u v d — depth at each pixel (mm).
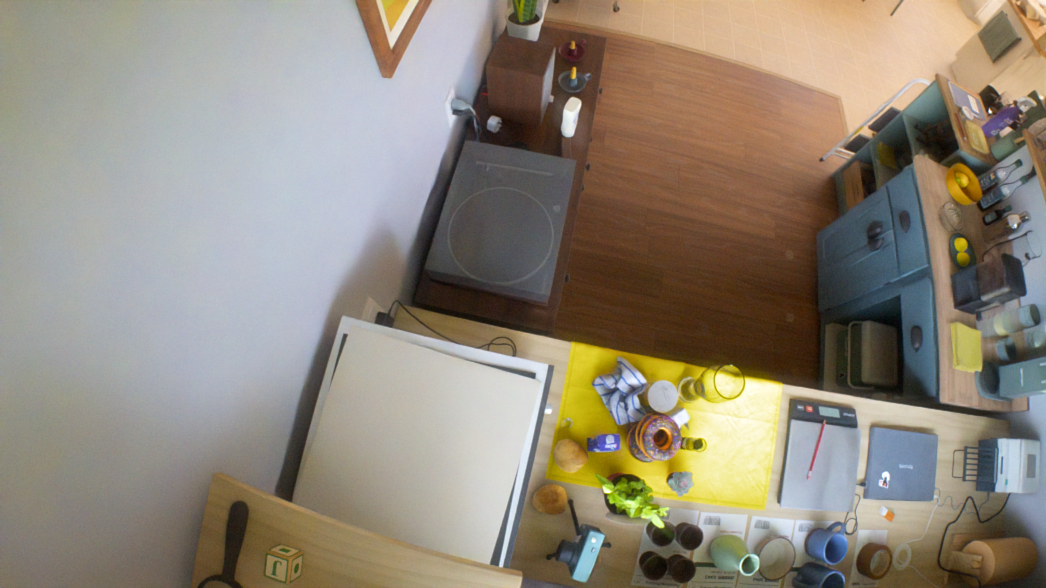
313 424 677
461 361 706
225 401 494
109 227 287
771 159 2333
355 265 839
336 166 675
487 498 637
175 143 342
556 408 1069
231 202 447
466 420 676
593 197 2242
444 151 1274
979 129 1265
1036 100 1056
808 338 1990
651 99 2460
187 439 424
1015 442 846
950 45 2873
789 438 993
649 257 2135
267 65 441
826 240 1966
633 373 1017
